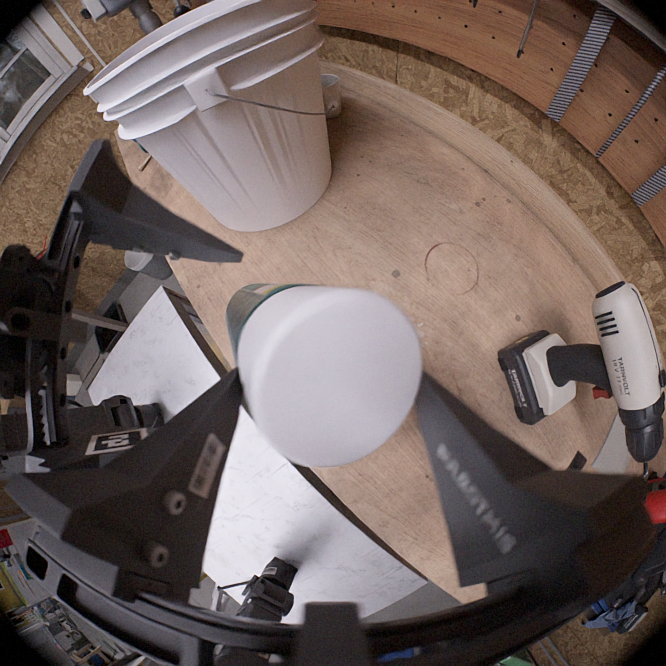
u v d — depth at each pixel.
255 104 0.177
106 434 0.080
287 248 0.420
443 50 0.237
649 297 0.233
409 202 0.414
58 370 0.062
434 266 0.388
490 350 0.355
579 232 0.313
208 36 0.099
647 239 0.190
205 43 0.105
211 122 0.191
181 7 0.132
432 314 0.375
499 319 0.362
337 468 0.349
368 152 0.445
